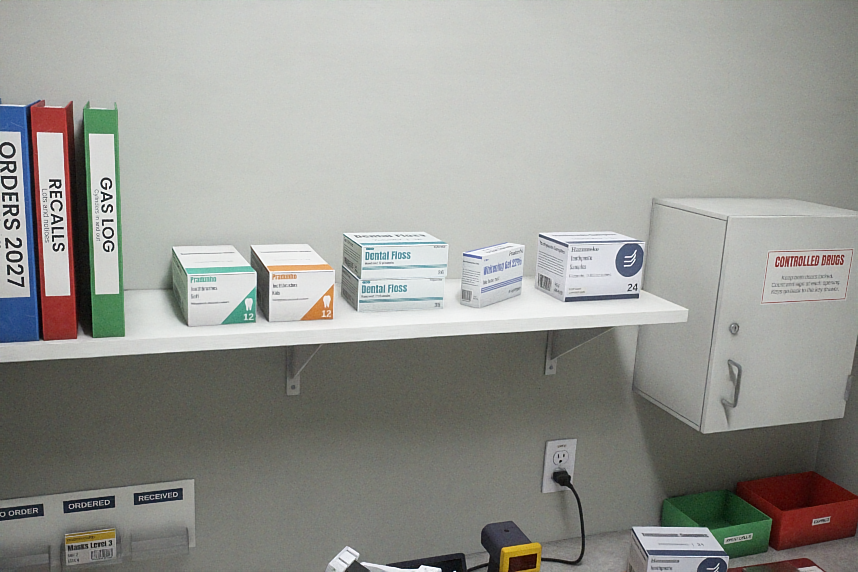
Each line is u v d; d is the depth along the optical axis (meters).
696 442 1.846
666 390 1.637
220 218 1.386
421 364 1.573
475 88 1.485
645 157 1.635
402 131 1.457
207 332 1.159
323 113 1.404
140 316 1.218
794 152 1.755
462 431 1.637
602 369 1.716
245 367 1.459
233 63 1.337
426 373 1.581
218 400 1.456
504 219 1.563
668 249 1.616
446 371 1.594
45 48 1.243
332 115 1.410
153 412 1.422
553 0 1.496
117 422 1.405
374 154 1.450
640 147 1.626
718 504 1.874
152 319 1.206
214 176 1.367
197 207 1.369
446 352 1.585
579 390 1.708
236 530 1.523
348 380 1.530
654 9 1.568
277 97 1.372
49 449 1.378
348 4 1.377
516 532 1.464
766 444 1.918
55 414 1.368
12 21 1.220
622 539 1.788
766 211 1.534
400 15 1.410
